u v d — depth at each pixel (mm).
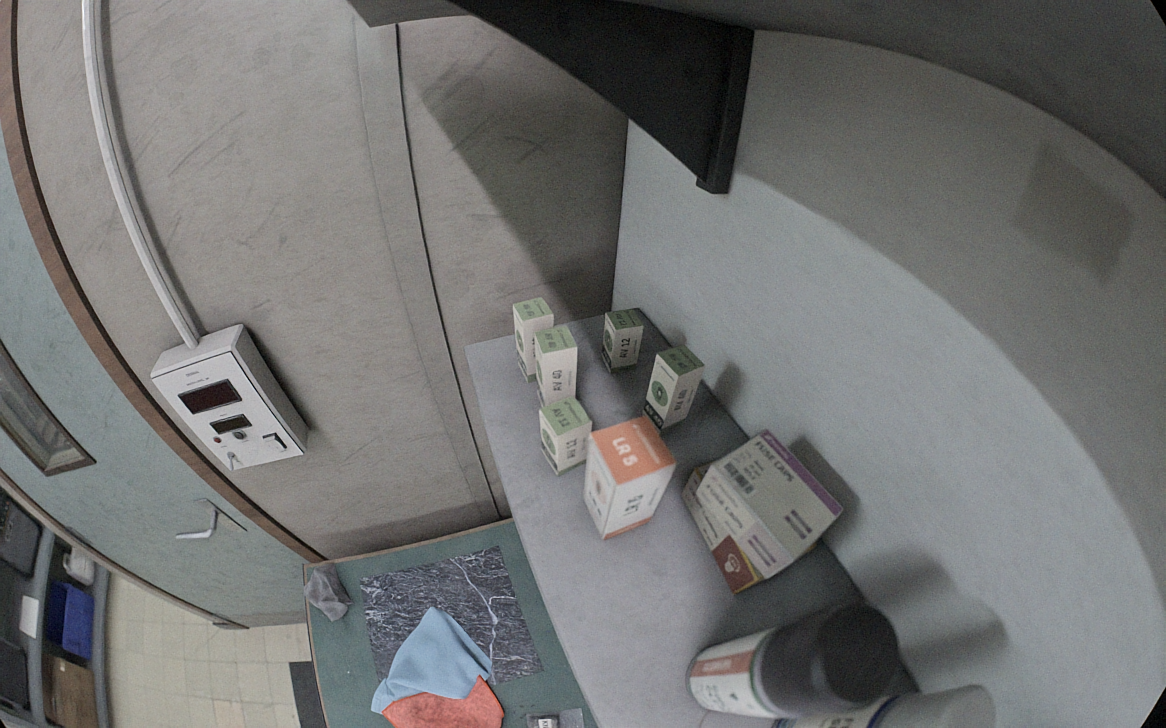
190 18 132
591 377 410
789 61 190
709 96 241
